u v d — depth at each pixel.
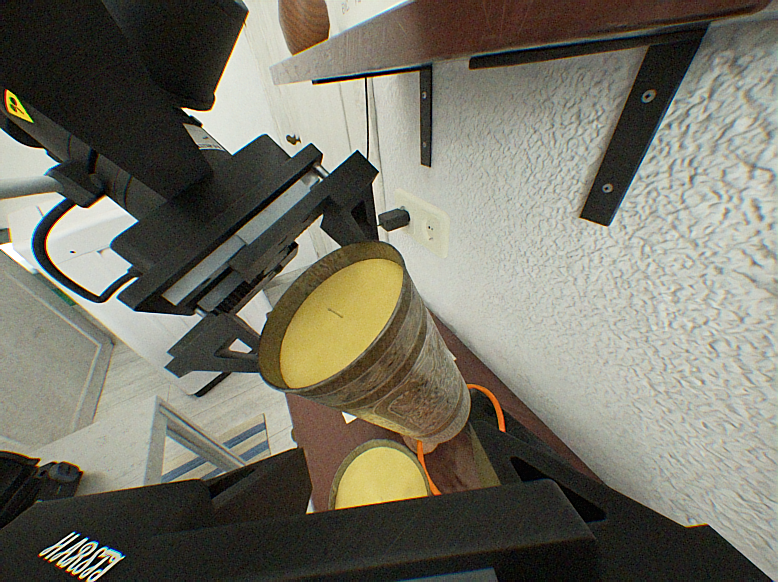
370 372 0.097
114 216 0.855
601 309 0.249
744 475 0.201
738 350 0.178
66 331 1.381
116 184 0.111
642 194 0.191
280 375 0.121
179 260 0.102
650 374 0.233
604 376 0.273
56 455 0.554
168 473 1.066
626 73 0.175
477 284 0.403
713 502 0.227
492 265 0.358
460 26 0.077
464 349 0.466
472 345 0.484
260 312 1.414
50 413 1.112
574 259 0.254
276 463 0.070
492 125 0.278
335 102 0.610
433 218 0.422
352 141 0.608
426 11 0.085
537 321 0.325
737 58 0.137
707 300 0.182
